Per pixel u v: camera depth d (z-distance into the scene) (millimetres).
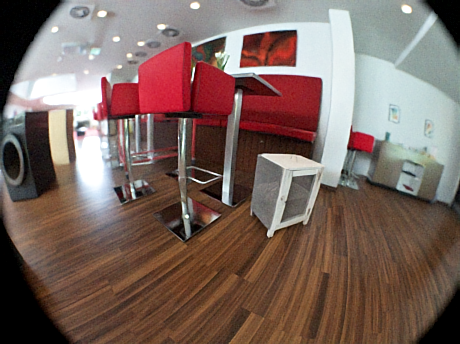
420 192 1473
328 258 743
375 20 771
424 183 1399
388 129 2021
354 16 945
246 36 2131
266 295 531
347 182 2099
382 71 1726
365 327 234
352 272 597
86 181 1160
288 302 486
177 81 524
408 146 1798
